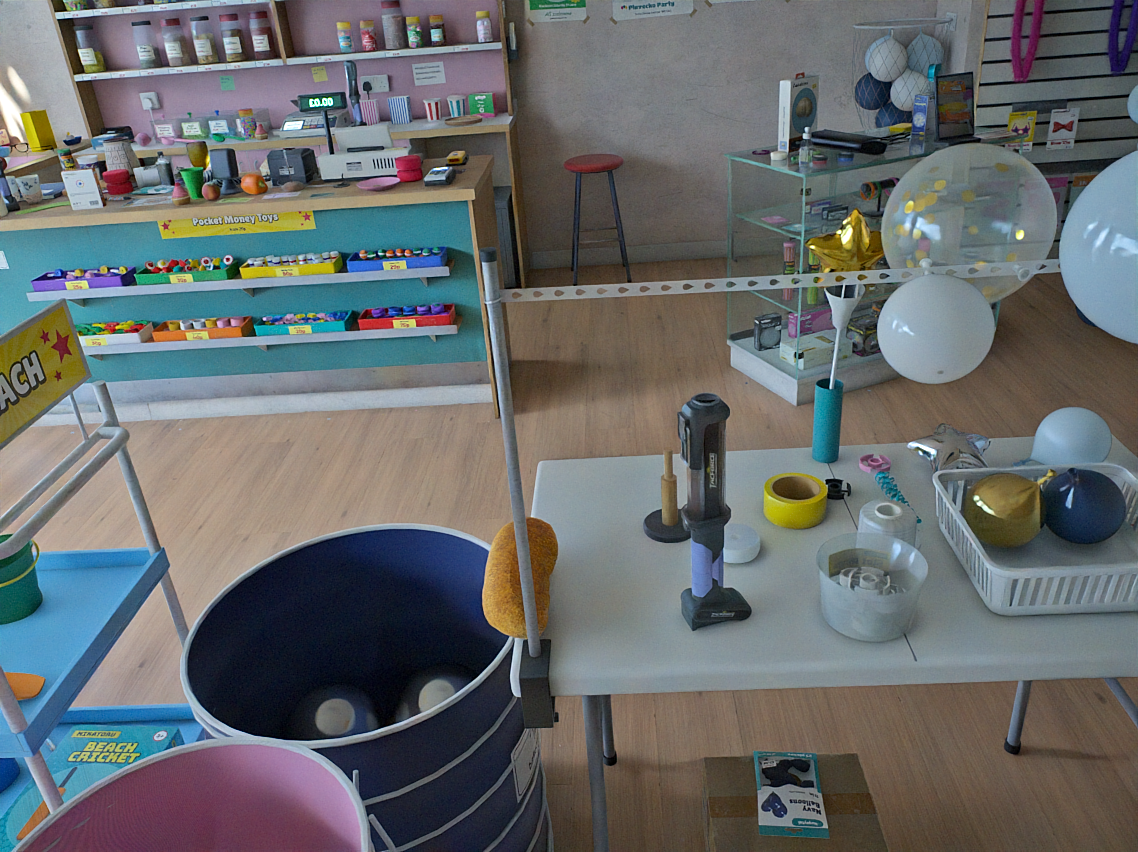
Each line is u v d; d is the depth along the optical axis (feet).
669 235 17.360
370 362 12.028
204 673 5.172
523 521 3.734
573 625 4.267
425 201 10.552
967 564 4.342
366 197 10.552
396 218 11.139
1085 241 2.745
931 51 14.409
